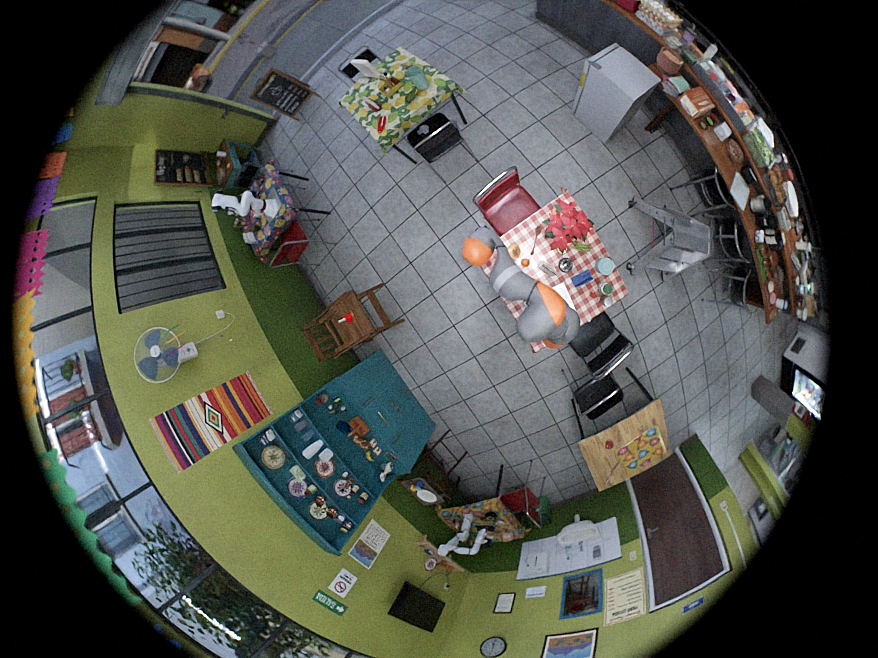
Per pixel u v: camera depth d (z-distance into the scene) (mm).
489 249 976
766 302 622
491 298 2386
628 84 766
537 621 1005
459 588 1887
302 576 1088
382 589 1407
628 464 1469
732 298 993
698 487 1084
